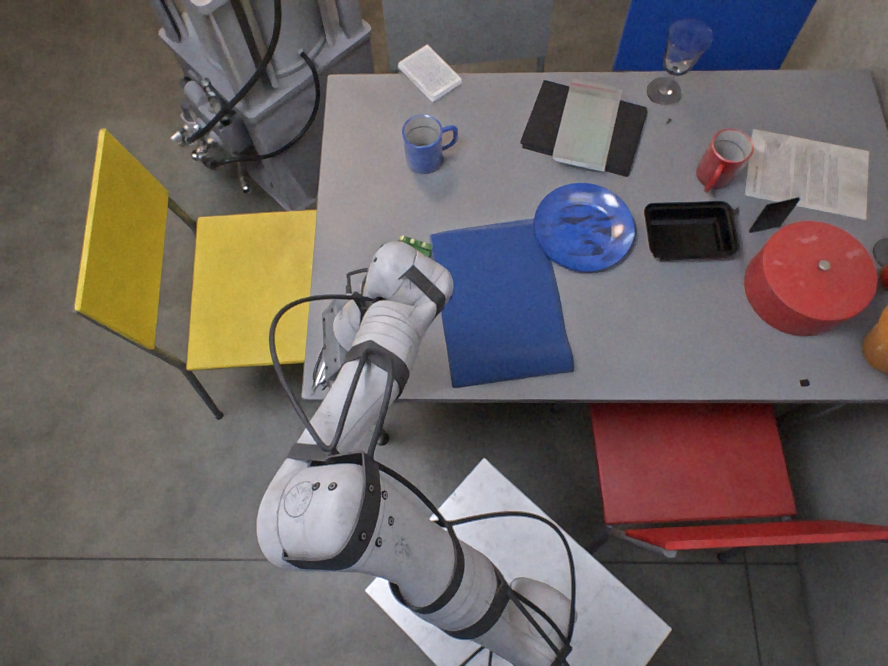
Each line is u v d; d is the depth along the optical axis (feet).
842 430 5.068
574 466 6.067
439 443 6.169
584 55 7.733
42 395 6.419
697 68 5.201
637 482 4.554
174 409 6.341
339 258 4.190
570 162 4.312
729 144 4.207
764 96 4.556
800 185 4.301
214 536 5.920
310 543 1.727
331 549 1.709
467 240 4.185
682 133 4.464
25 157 7.402
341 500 1.717
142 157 7.367
